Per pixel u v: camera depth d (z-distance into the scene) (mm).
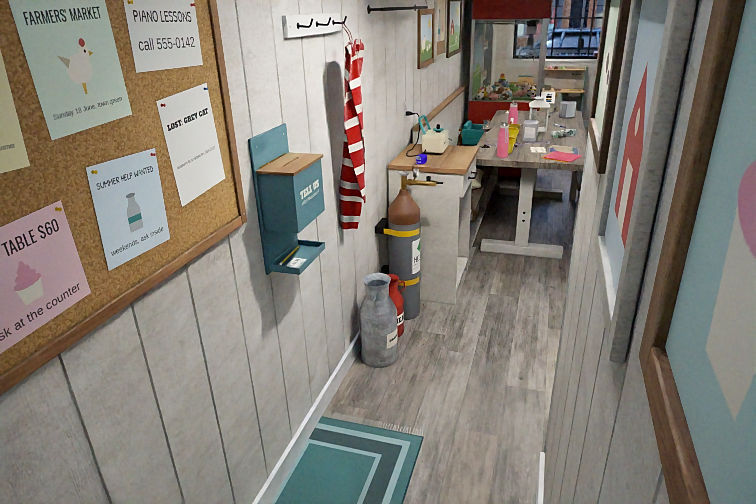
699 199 365
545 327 3000
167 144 1241
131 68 1112
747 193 281
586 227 1318
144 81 1152
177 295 1355
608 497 637
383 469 2102
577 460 987
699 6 458
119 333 1173
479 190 3785
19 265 911
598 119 1187
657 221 542
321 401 2367
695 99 363
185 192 1323
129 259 1161
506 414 2374
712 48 335
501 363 2711
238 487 1758
